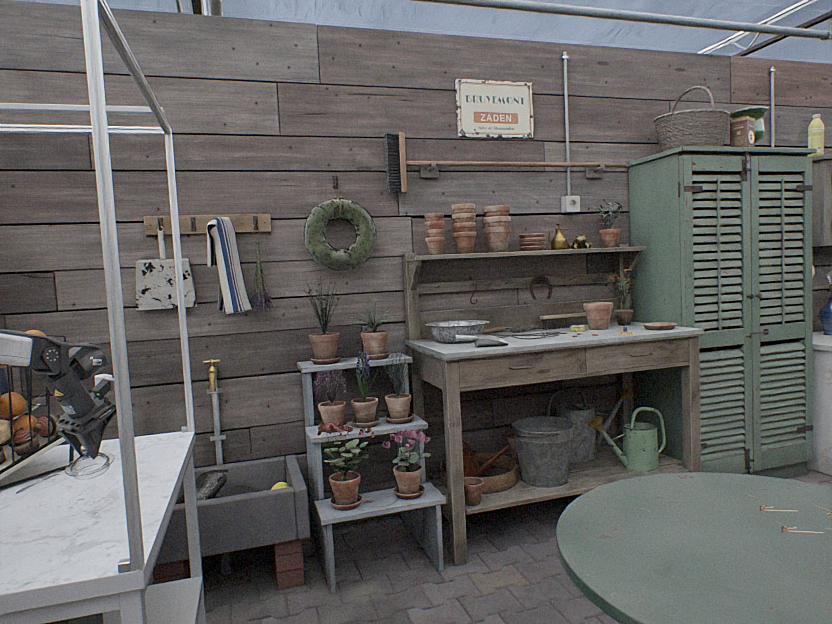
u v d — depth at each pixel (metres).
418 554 2.464
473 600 2.101
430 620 1.992
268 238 2.591
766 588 0.836
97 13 0.946
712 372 2.866
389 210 2.751
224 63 2.501
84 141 2.359
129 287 2.436
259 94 2.548
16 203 2.299
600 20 4.086
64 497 1.366
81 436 1.230
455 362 2.305
